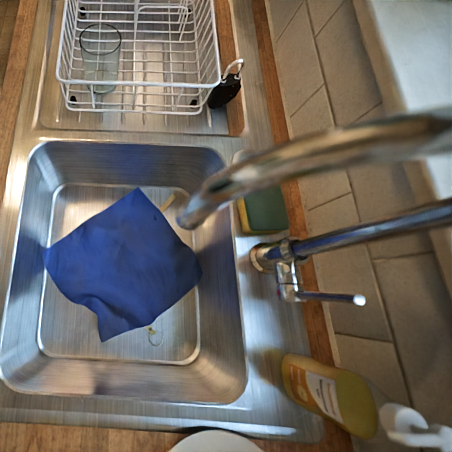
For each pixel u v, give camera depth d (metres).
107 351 0.557
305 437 0.365
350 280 0.381
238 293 0.428
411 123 0.113
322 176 0.438
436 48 0.331
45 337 0.567
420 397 0.295
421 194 0.285
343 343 0.389
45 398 0.384
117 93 0.560
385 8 0.353
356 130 0.122
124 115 0.541
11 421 0.375
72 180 0.667
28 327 0.522
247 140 0.513
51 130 0.526
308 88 0.481
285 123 0.527
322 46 0.454
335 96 0.422
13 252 0.452
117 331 0.568
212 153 0.518
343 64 0.411
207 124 0.533
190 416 0.375
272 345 0.402
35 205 0.549
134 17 0.606
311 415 0.374
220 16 0.619
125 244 0.620
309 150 0.131
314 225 0.451
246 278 0.433
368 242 0.265
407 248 0.312
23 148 0.514
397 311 0.320
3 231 0.462
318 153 0.129
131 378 0.459
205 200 0.189
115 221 0.640
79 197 0.666
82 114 0.544
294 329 0.408
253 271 0.436
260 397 0.381
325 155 0.128
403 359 0.313
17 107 0.547
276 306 0.419
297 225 0.462
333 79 0.427
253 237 0.454
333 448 0.365
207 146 0.511
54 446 0.368
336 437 0.368
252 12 0.617
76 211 0.655
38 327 0.572
